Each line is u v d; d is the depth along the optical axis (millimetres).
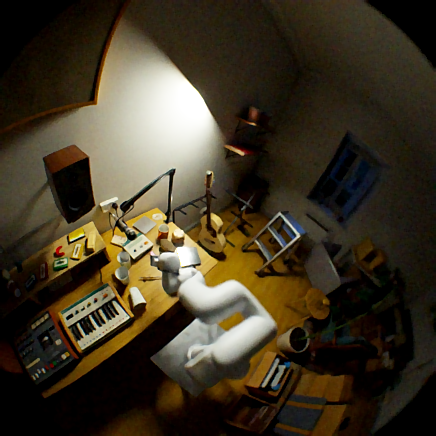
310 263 1847
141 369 779
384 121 1047
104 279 692
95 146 555
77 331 385
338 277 1364
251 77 1037
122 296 674
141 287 759
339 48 490
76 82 230
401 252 1472
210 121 1132
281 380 783
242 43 642
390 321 1312
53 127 295
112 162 706
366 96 995
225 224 2542
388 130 1067
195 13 273
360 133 1448
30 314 259
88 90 302
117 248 871
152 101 643
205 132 1184
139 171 920
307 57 1041
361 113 1273
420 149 678
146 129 752
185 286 395
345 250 2336
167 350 562
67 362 223
